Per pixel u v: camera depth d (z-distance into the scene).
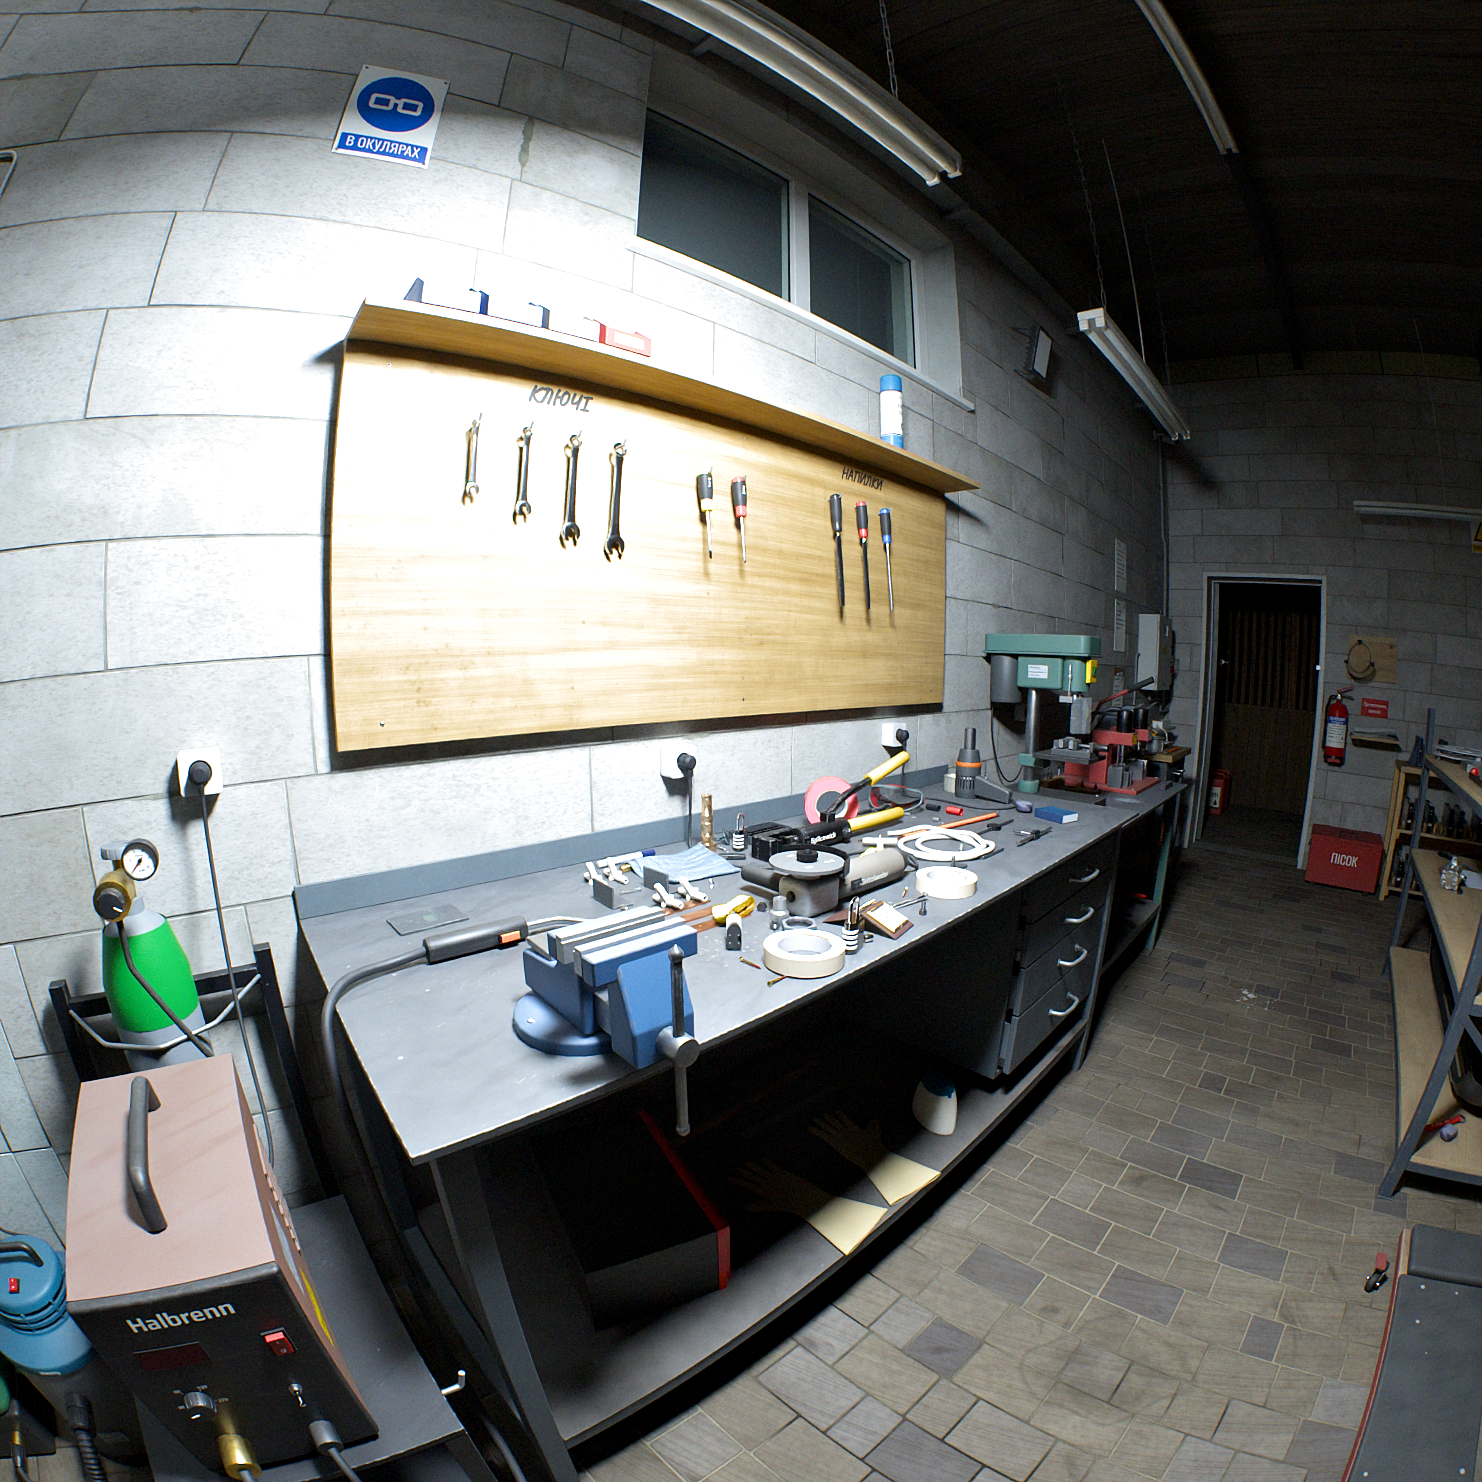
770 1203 1.247
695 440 1.397
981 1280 1.205
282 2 0.512
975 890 1.200
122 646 0.758
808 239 1.759
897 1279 1.234
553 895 1.184
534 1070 0.654
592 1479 0.745
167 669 0.814
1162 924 3.142
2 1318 0.359
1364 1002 2.087
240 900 0.933
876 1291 1.204
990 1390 0.917
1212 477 3.990
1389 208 1.473
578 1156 1.174
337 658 0.977
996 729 2.585
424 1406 0.492
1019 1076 1.678
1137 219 2.437
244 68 0.555
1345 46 0.700
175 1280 0.330
